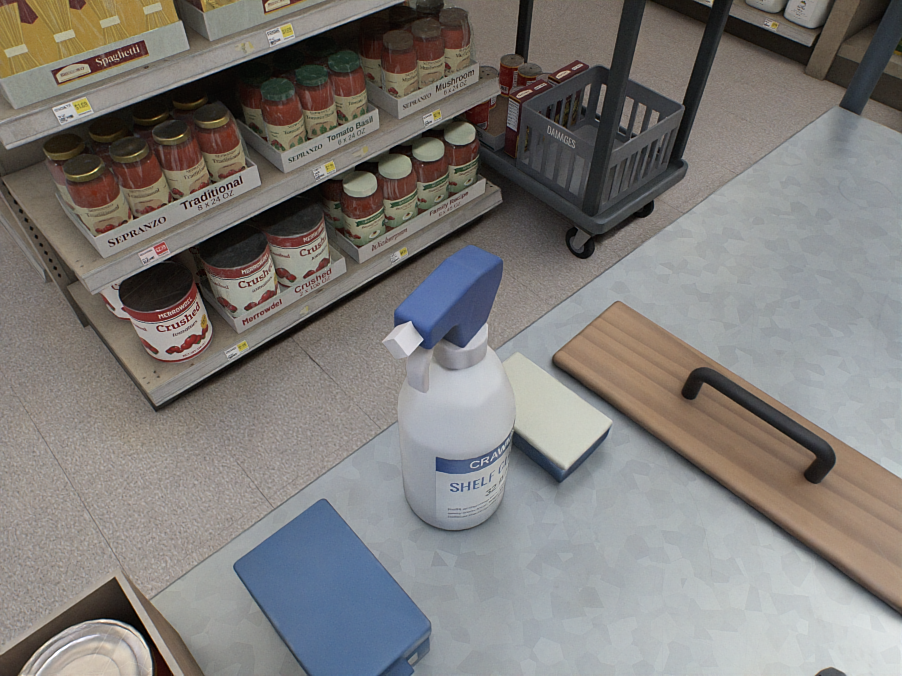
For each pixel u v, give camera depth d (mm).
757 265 772
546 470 598
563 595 533
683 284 752
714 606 529
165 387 1566
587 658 504
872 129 945
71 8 1094
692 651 508
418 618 466
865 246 793
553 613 524
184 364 1595
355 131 1588
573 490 591
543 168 1942
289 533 504
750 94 2649
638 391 641
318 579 482
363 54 1637
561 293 1961
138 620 459
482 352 435
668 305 731
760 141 2450
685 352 672
